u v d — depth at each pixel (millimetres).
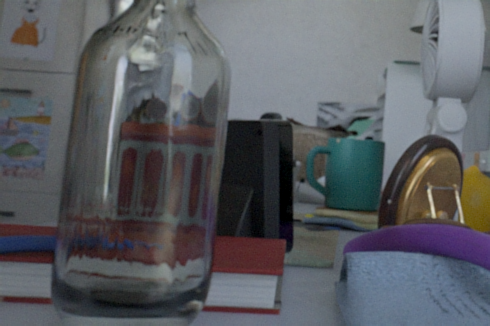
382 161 1166
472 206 745
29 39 3196
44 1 3221
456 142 675
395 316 343
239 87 3688
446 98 688
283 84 3700
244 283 393
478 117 1549
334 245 666
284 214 555
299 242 660
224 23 3728
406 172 582
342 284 438
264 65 3708
